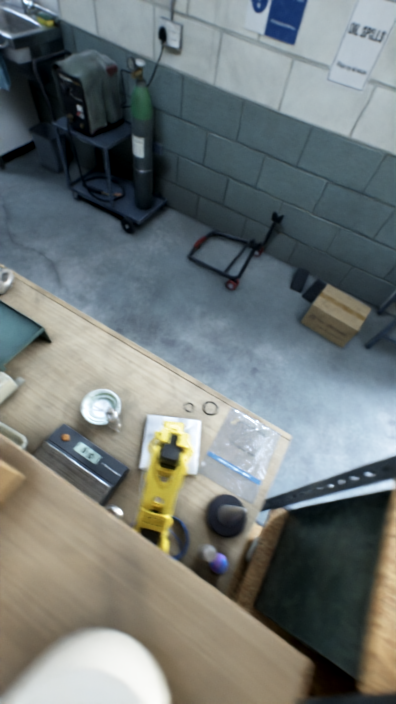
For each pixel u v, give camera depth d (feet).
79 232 7.979
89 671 0.451
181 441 1.625
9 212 8.058
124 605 0.651
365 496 1.648
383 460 1.395
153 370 2.809
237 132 6.613
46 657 0.571
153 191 8.857
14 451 0.781
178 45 5.995
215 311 7.129
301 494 2.262
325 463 5.582
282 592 1.927
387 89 5.086
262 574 2.321
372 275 7.313
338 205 6.601
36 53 6.858
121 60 6.841
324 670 2.096
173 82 6.588
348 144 5.794
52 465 2.173
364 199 6.280
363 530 1.509
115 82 6.702
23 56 6.676
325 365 6.703
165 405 2.649
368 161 5.822
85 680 0.446
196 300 7.235
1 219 7.888
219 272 7.422
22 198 8.407
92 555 0.689
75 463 2.198
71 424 2.471
